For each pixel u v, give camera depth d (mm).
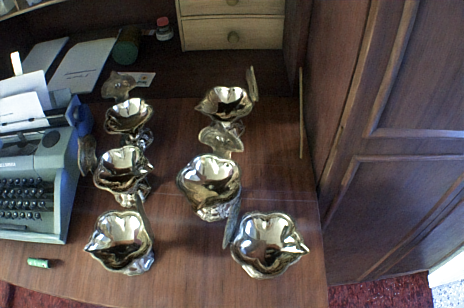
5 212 486
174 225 492
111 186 476
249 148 584
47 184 505
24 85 516
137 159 507
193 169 483
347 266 867
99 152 591
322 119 489
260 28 730
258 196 521
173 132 615
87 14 867
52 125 545
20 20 814
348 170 456
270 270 385
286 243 413
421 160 436
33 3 652
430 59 289
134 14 883
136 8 866
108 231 429
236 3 650
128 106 582
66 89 542
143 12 879
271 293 419
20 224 472
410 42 276
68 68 771
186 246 470
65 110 530
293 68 633
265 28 729
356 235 669
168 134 612
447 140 398
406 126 379
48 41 896
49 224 474
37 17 847
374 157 428
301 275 433
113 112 571
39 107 505
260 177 544
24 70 798
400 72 309
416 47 279
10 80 507
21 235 444
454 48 270
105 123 542
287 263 378
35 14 835
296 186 530
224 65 744
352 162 439
